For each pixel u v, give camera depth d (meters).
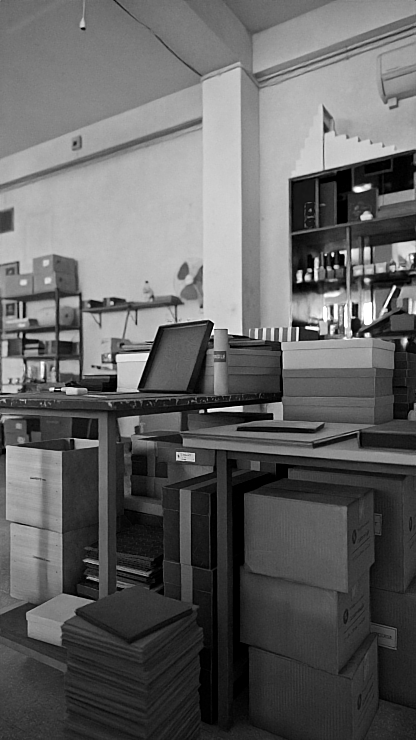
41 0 3.773
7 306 6.532
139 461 2.044
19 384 5.845
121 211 5.518
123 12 3.901
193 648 1.117
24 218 6.393
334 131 3.598
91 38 4.196
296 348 1.671
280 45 4.026
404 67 3.438
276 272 4.158
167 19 3.525
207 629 1.341
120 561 1.579
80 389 1.491
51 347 5.628
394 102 3.609
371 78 3.759
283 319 4.121
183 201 5.074
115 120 5.415
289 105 4.110
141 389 1.815
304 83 4.042
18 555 1.728
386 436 1.051
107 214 5.629
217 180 4.094
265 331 2.245
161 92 4.991
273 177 4.180
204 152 4.164
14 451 1.771
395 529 1.412
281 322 4.130
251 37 4.154
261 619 1.324
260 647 1.325
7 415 5.957
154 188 5.275
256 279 4.174
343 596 1.242
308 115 4.021
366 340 1.551
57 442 1.972
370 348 1.548
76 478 1.676
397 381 1.819
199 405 1.642
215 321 4.091
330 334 3.810
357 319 3.483
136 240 5.399
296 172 3.750
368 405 1.543
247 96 4.083
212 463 1.760
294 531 1.258
